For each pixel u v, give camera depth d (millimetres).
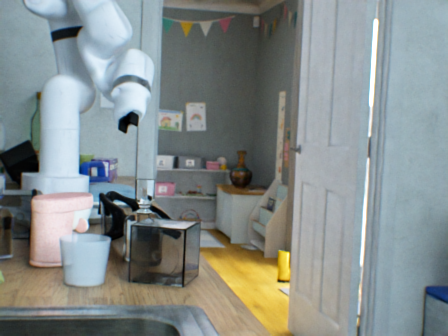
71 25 1524
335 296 3141
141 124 2578
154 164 2618
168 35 7466
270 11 7222
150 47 2562
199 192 7552
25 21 2482
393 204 2812
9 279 909
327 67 3338
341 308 3053
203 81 7584
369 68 2898
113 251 1131
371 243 2871
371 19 2882
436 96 2833
